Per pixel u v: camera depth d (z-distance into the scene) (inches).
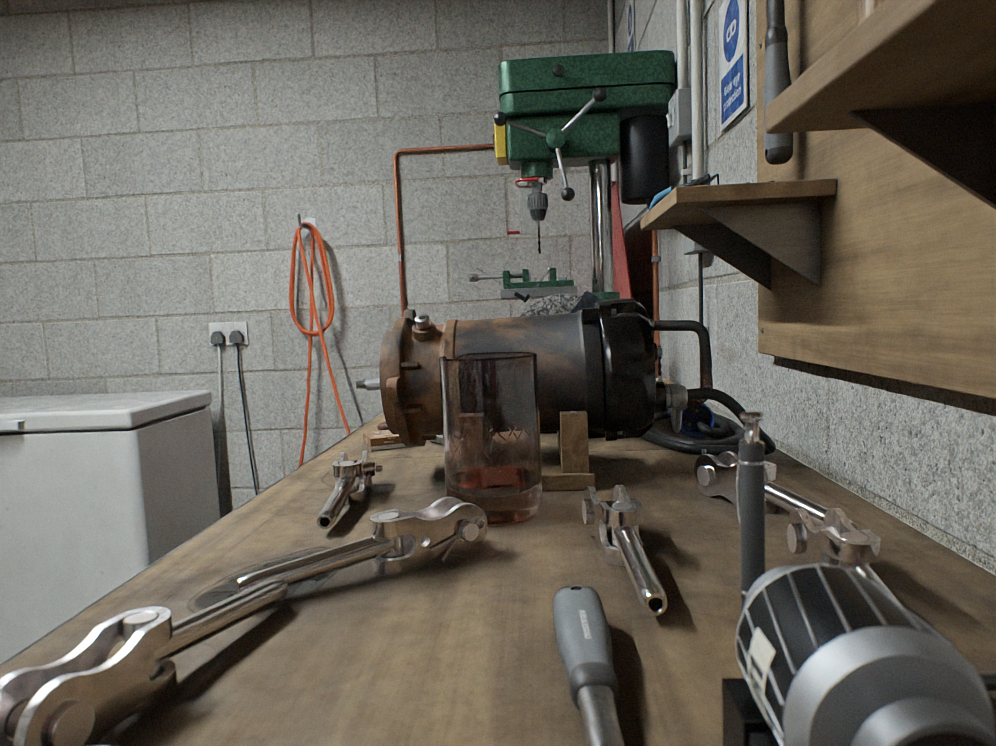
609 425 29.23
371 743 12.12
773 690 8.88
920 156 14.07
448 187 98.79
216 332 101.44
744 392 40.81
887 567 18.94
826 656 8.25
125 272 102.73
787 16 29.81
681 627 15.95
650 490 27.84
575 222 98.32
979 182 14.05
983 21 9.66
